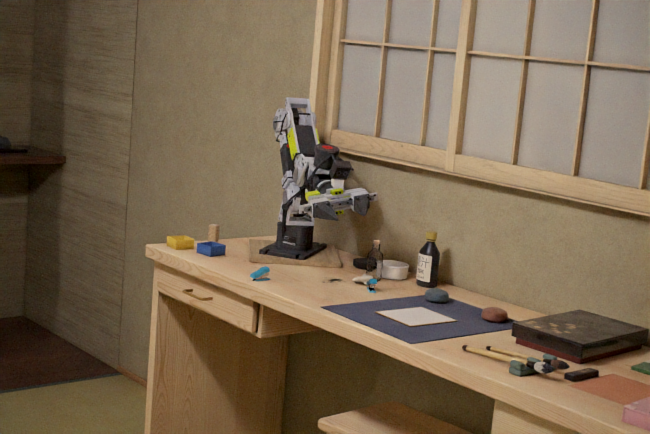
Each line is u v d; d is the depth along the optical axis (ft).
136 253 12.900
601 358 7.130
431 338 7.253
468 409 8.892
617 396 6.372
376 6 9.686
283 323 8.635
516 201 8.406
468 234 8.806
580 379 6.622
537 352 7.165
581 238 7.952
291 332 8.707
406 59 9.425
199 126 11.746
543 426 6.313
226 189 11.408
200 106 11.714
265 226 10.911
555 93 8.081
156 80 12.381
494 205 8.580
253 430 10.612
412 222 9.296
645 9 7.462
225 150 11.390
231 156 11.311
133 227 12.927
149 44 12.463
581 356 6.923
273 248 9.418
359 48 9.884
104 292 13.525
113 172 13.217
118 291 13.252
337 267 9.227
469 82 8.732
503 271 8.539
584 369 6.727
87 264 13.837
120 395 12.495
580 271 7.972
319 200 8.497
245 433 10.553
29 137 14.947
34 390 12.418
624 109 7.627
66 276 14.302
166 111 12.247
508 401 6.415
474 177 8.638
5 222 14.950
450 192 8.939
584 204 7.918
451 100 9.039
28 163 13.828
